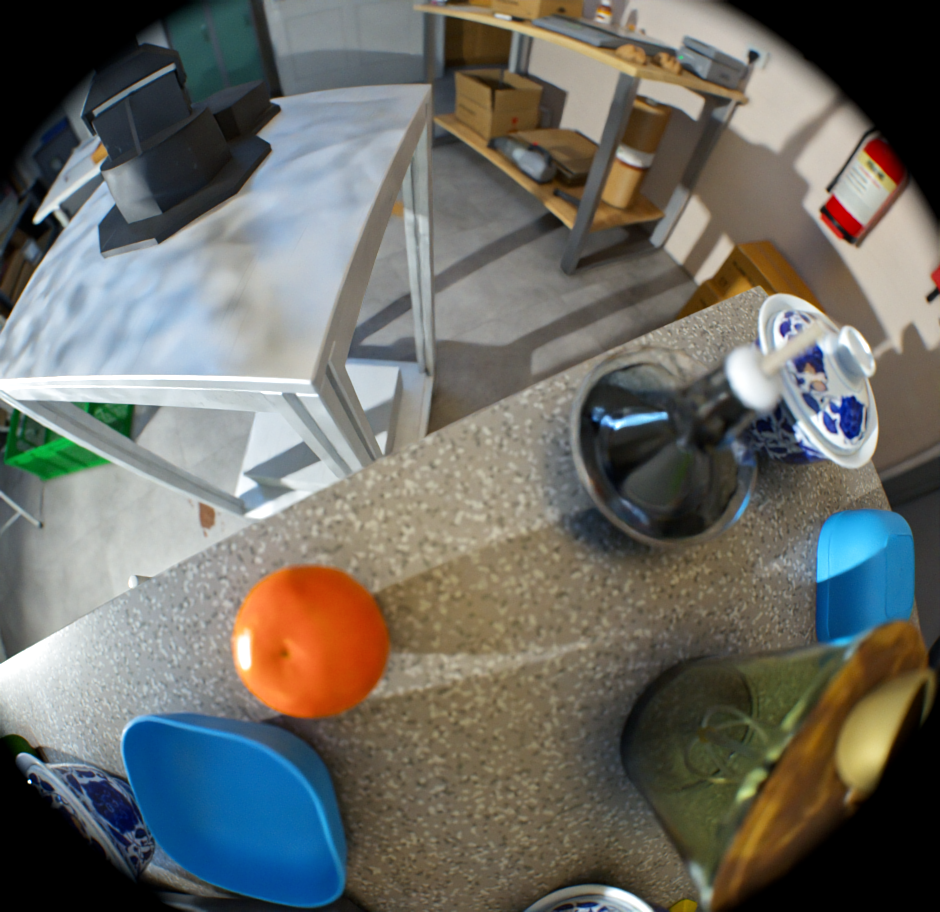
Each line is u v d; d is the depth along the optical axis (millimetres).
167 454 1123
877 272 624
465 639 163
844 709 51
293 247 243
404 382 1049
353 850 123
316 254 240
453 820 133
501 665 159
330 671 110
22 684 124
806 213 767
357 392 925
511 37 2031
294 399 243
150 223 252
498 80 1326
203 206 257
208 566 167
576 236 1199
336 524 177
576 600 169
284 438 885
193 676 149
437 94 1984
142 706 139
